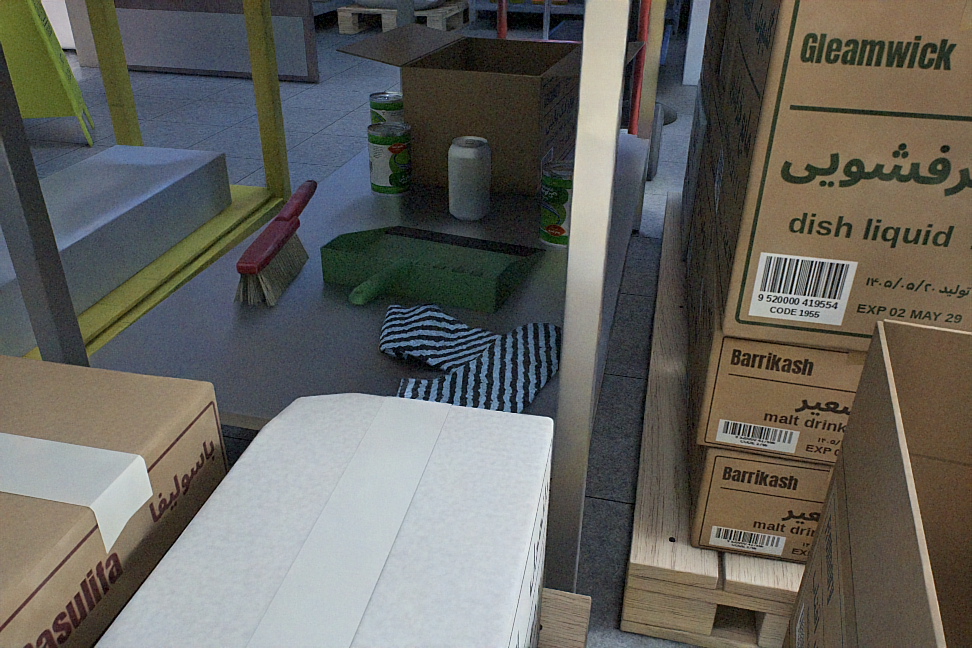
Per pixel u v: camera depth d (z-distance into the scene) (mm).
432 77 1290
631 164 1505
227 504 463
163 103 2804
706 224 1040
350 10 4157
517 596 410
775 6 558
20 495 451
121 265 1171
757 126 579
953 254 580
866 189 572
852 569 485
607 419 1145
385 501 464
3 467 471
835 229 591
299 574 414
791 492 726
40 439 496
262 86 1457
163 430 507
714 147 1052
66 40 3624
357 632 383
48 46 2180
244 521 450
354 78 3225
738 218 628
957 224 569
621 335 1365
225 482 480
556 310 971
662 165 2234
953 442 575
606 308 978
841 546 531
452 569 420
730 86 866
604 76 538
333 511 456
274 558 425
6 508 441
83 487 457
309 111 2730
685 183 1538
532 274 1062
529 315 959
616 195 1348
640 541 791
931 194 563
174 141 2382
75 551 432
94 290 1115
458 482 481
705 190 1105
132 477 475
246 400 791
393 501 464
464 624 389
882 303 610
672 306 1246
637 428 1127
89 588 447
